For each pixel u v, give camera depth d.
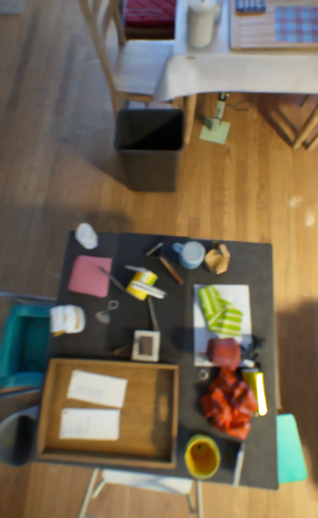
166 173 1.688
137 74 1.662
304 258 1.782
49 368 0.937
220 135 2.049
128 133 1.708
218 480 0.874
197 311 1.016
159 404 0.931
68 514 1.469
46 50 2.353
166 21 1.732
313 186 1.914
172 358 0.977
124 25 1.773
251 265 1.053
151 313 1.009
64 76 2.269
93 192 1.974
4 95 2.243
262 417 0.916
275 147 2.009
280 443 1.368
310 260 1.777
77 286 1.046
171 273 1.050
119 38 1.691
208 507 1.451
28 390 1.194
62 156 2.065
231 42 1.276
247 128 2.062
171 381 0.948
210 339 0.929
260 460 0.884
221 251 1.071
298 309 1.699
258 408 0.857
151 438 0.905
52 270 1.832
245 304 1.015
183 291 1.037
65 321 0.882
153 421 0.918
